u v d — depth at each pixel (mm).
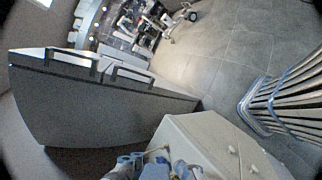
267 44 348
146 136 682
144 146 680
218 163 114
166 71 1786
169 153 204
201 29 1137
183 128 216
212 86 920
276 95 132
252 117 380
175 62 1589
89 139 335
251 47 517
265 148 282
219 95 829
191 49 1290
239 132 411
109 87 309
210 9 959
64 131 212
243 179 66
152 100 503
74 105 227
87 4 645
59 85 157
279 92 118
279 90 128
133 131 542
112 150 480
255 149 214
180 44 1552
